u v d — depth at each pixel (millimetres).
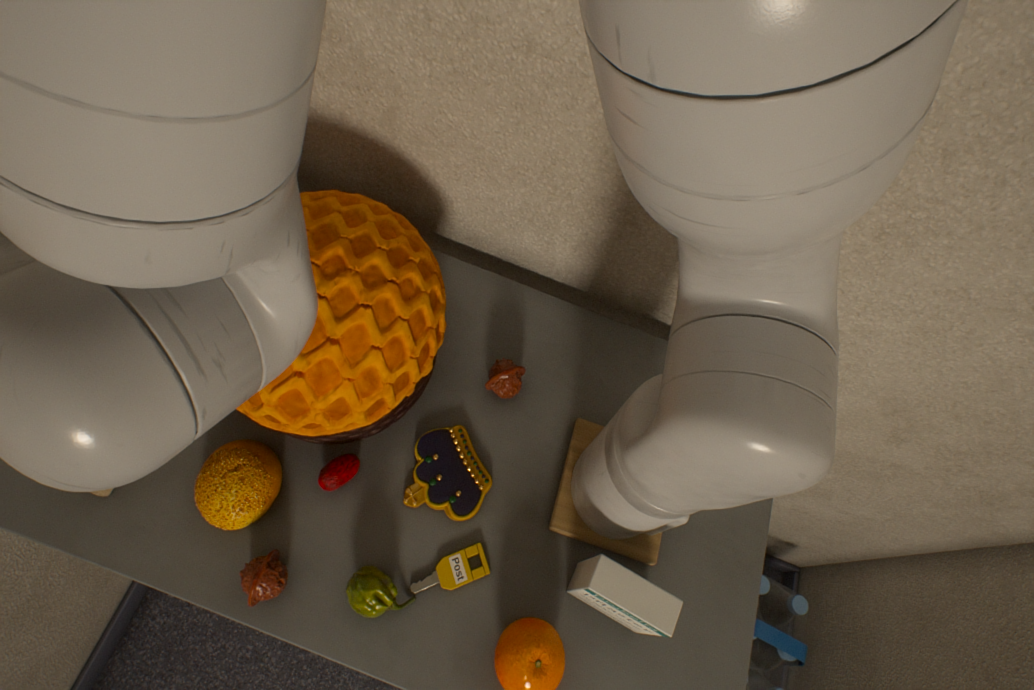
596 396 635
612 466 435
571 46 420
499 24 425
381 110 547
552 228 610
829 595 1258
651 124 147
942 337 545
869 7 110
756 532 600
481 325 649
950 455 720
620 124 161
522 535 571
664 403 313
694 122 137
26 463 165
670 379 316
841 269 515
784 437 272
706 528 596
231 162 121
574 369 643
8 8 88
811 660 1246
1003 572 877
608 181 523
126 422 168
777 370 284
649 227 556
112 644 1209
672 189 162
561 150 511
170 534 534
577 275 668
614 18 131
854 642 1135
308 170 676
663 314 675
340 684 1248
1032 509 765
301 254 180
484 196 604
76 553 520
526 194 578
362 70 511
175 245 130
